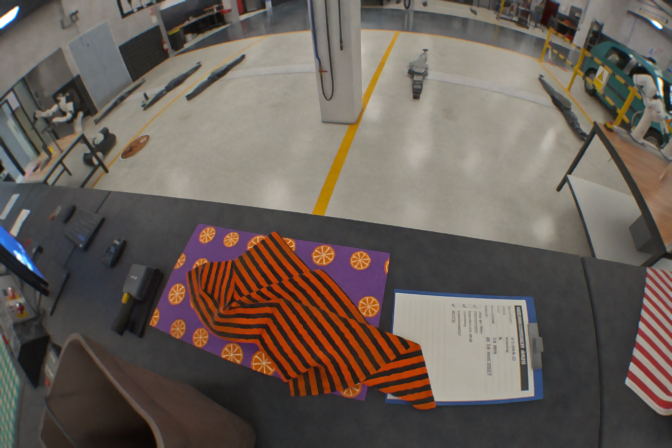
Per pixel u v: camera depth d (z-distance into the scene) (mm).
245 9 10444
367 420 398
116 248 569
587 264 568
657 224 905
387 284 549
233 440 282
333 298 526
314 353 449
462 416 396
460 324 494
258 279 543
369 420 398
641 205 1039
